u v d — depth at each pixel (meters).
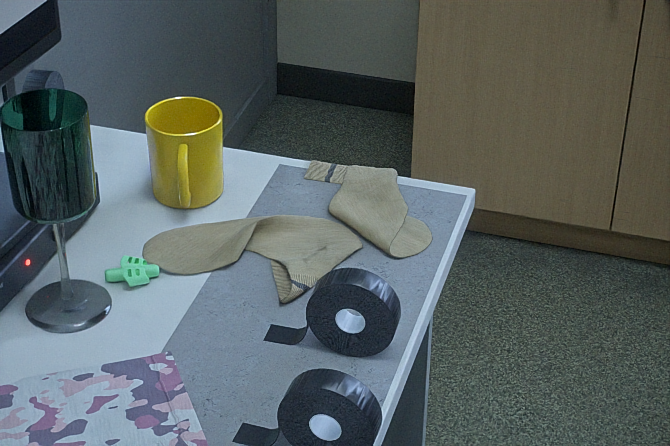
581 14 2.364
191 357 1.271
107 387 1.230
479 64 2.474
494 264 2.649
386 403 1.222
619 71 2.402
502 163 2.574
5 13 1.369
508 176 2.586
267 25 3.044
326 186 1.511
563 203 2.583
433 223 1.453
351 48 3.083
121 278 1.360
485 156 2.576
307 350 1.280
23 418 1.196
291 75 3.154
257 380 1.245
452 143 2.582
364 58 3.087
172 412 1.202
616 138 2.475
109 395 1.221
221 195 1.497
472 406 2.315
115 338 1.294
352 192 1.492
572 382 2.367
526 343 2.453
